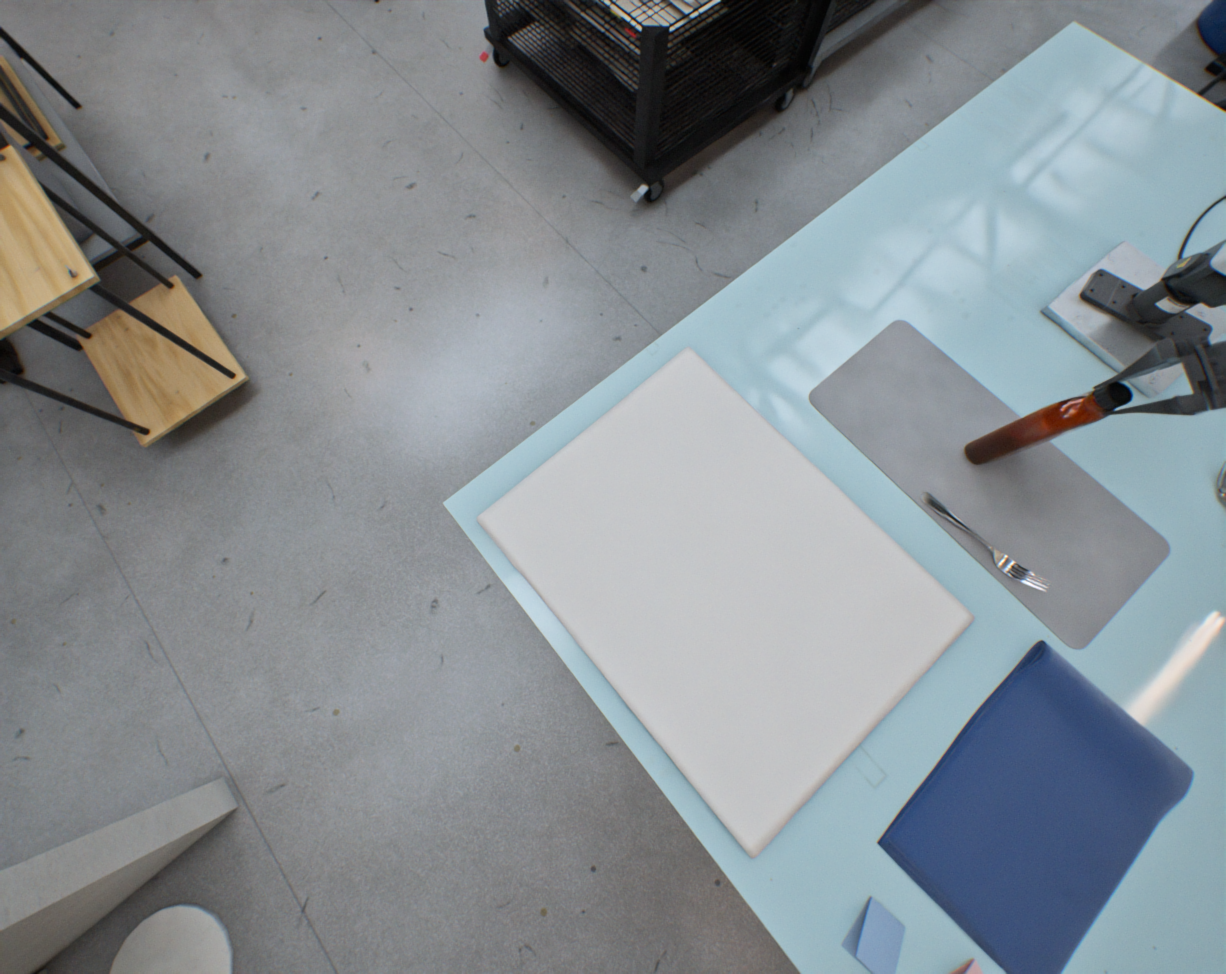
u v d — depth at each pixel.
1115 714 0.677
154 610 1.633
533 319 1.915
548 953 1.349
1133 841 0.652
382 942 1.364
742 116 1.982
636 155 1.885
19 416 1.847
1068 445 0.812
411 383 1.849
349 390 1.846
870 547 0.764
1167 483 0.791
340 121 2.230
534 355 1.870
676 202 2.059
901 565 0.755
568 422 0.844
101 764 1.506
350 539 1.686
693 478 0.801
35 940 1.101
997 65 2.236
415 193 2.103
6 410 1.855
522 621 1.597
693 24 1.660
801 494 0.789
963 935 0.631
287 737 1.516
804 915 0.641
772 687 0.711
